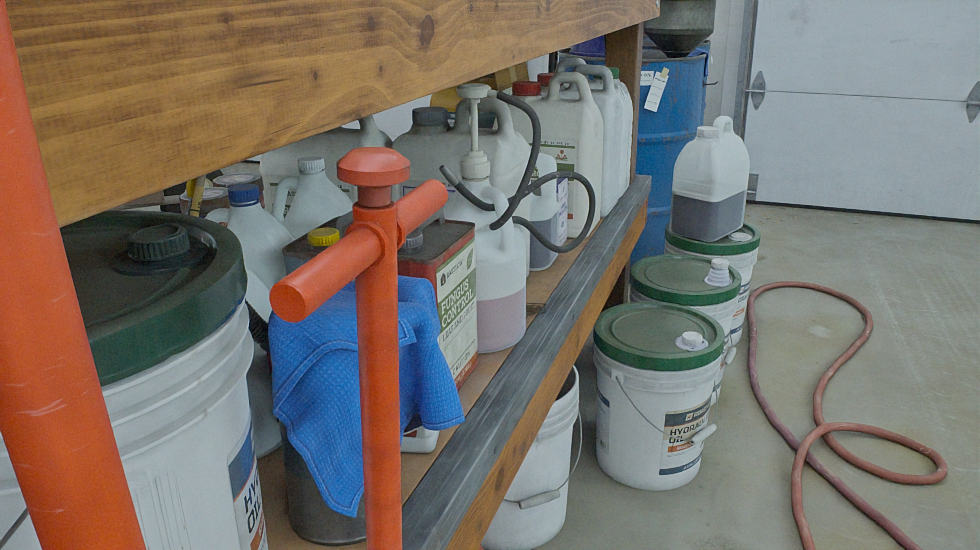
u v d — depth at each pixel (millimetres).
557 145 1632
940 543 1560
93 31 327
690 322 1777
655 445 1697
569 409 1503
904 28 3408
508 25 862
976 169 3517
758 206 3913
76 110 324
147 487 486
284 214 1371
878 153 3643
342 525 777
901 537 1554
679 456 1718
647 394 1647
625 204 1956
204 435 522
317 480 727
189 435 507
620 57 2017
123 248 597
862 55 3510
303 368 694
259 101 447
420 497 859
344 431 726
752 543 1579
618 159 1896
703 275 2054
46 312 224
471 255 1069
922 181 3620
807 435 1875
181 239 562
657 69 2626
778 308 2706
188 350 487
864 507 1651
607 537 1606
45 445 234
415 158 1317
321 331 703
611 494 1742
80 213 333
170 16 370
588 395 2159
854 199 3760
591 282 1511
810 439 1858
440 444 958
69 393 235
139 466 478
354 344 718
